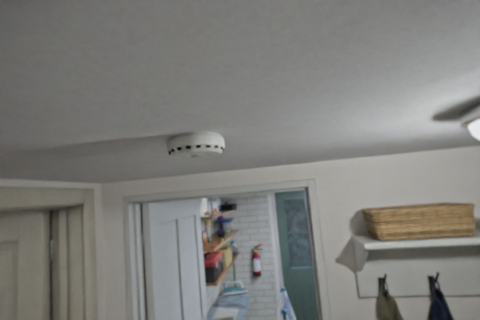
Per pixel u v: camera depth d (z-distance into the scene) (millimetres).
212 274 2398
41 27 194
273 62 274
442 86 388
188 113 411
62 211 1269
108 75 271
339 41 245
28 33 199
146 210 1506
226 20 203
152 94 328
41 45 214
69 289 1241
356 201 1234
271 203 3673
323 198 1256
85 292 1235
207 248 2449
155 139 558
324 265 1237
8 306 1235
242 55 255
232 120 469
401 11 210
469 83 386
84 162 753
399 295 1158
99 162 774
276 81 322
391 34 241
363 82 347
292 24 214
